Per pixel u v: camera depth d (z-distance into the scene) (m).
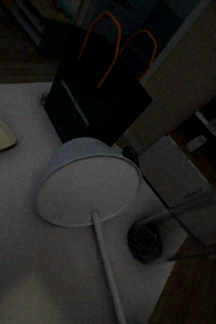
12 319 0.265
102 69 0.325
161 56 1.639
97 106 0.355
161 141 1.610
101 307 0.330
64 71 0.408
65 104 0.432
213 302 1.609
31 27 2.205
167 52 1.598
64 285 0.319
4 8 2.296
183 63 1.562
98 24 2.613
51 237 0.349
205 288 1.644
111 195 0.356
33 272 0.306
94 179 0.311
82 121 0.399
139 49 4.068
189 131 1.716
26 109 0.480
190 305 1.474
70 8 2.021
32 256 0.317
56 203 0.323
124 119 0.372
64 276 0.326
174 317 1.352
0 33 2.029
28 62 2.019
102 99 0.341
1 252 0.298
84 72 0.361
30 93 0.518
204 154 1.703
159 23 3.645
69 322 0.296
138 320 0.351
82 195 0.330
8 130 0.400
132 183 0.351
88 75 0.354
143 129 2.035
